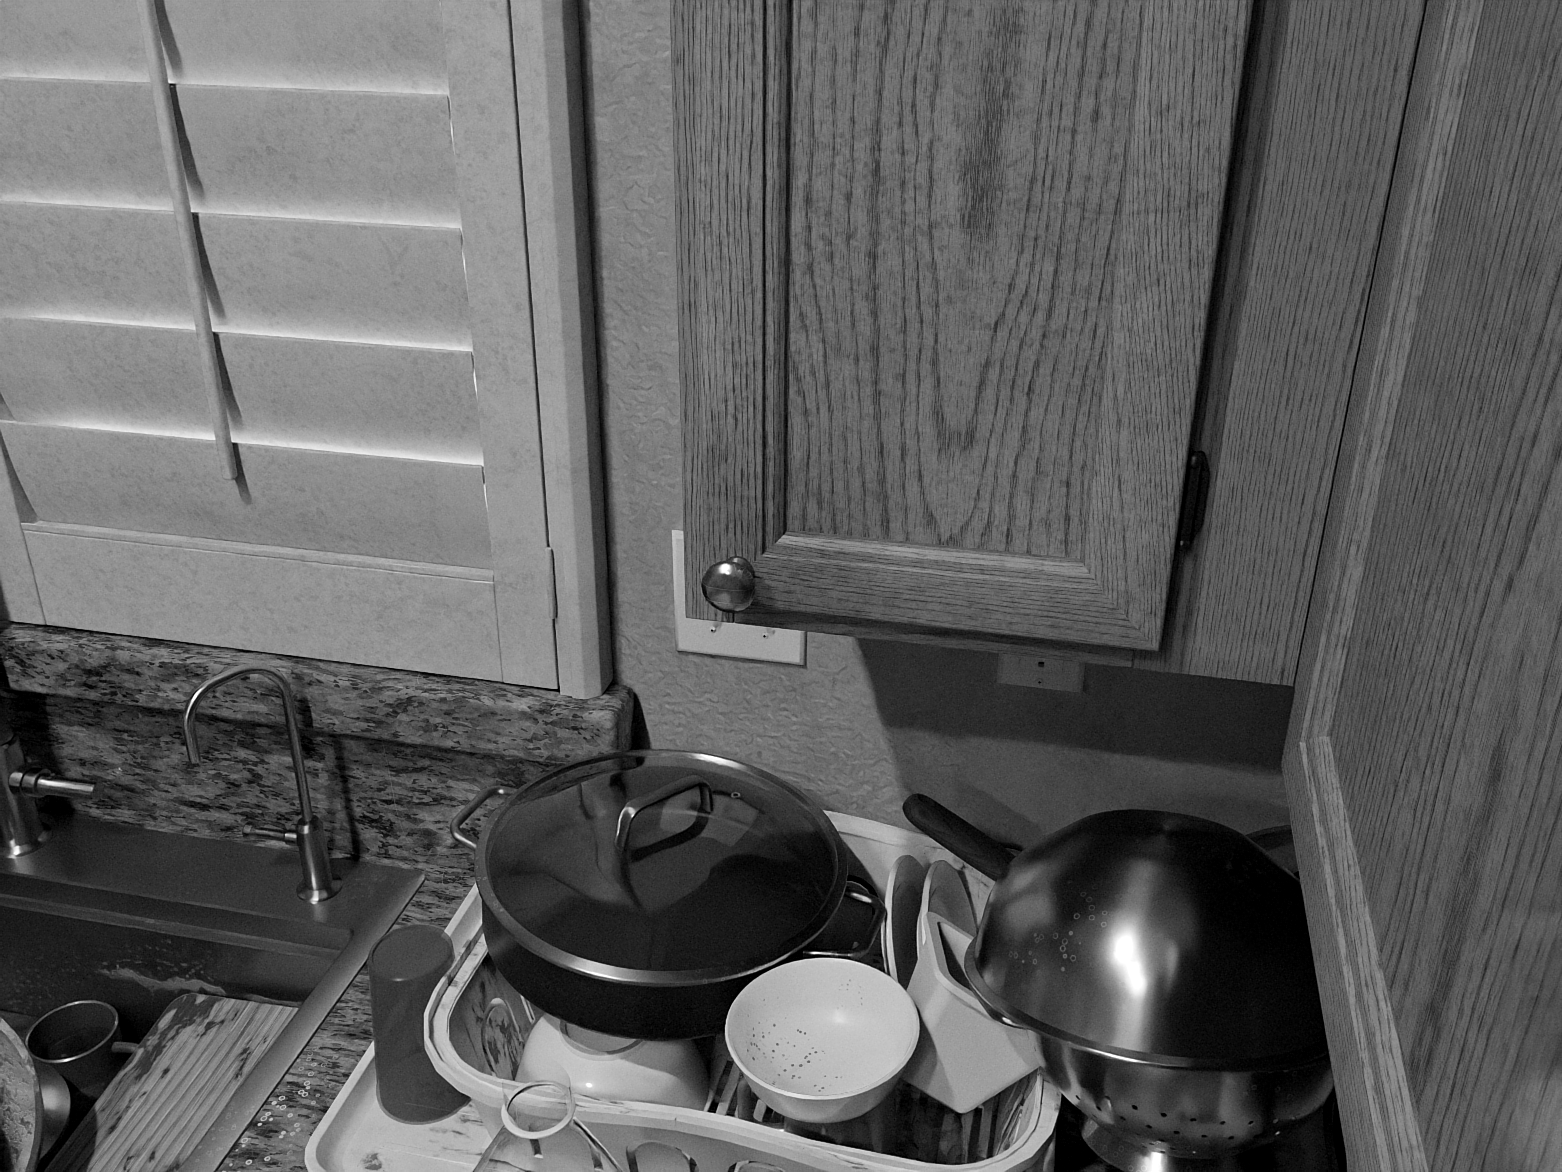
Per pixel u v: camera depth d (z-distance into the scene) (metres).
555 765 1.282
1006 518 0.764
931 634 0.819
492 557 1.185
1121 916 0.818
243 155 1.087
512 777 1.299
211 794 1.393
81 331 1.182
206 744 1.366
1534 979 0.336
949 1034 0.956
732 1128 0.920
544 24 0.982
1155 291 0.686
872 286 0.726
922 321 0.728
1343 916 0.514
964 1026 0.952
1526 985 0.340
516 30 0.990
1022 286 0.709
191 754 1.167
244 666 1.190
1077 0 0.647
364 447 1.189
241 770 1.371
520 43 0.993
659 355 1.111
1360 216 0.671
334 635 1.258
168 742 1.376
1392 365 0.539
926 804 1.065
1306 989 0.811
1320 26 0.641
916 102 0.682
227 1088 1.229
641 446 1.149
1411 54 0.638
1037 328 0.716
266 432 1.202
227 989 1.334
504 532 1.171
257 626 1.273
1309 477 0.730
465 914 1.270
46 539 1.284
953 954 1.031
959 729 1.197
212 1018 1.298
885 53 0.676
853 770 1.239
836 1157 0.910
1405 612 0.498
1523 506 0.380
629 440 1.149
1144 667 0.797
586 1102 0.948
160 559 1.265
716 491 0.785
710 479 0.783
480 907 1.296
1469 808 0.400
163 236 1.128
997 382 0.733
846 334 0.740
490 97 1.016
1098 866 0.850
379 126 1.048
